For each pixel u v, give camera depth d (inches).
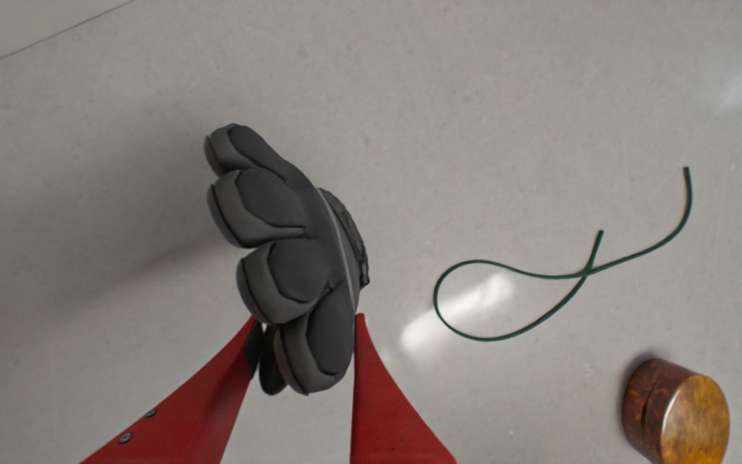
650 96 16.00
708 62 16.23
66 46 14.19
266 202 4.03
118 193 14.25
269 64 14.77
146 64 14.41
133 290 14.23
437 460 3.75
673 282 15.93
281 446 14.55
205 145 4.77
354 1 15.08
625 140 15.87
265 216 4.01
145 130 14.36
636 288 15.80
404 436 4.01
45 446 13.89
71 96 14.18
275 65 14.79
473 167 15.34
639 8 16.03
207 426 4.33
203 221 14.47
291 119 14.80
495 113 15.45
